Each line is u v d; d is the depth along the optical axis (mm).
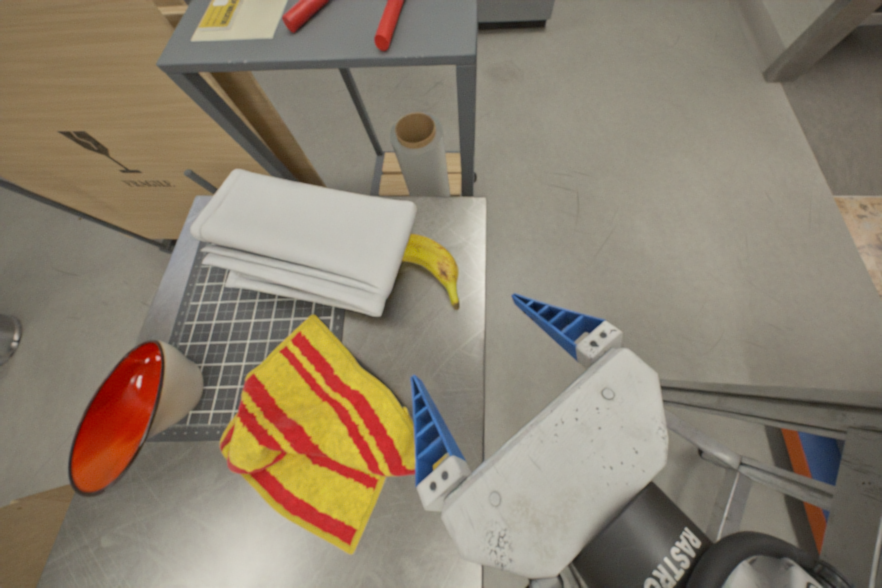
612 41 1426
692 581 92
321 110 1391
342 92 1424
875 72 1258
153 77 538
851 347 898
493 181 1190
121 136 673
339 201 307
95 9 444
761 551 102
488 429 884
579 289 1014
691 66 1337
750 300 965
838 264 987
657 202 1110
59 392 1006
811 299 954
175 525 274
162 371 257
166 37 475
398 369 310
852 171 1103
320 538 263
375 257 284
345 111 1378
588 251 1060
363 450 272
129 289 1126
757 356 906
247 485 281
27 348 1069
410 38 322
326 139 1326
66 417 975
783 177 1113
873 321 919
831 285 965
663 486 809
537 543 122
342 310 334
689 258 1027
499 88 1366
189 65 334
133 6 438
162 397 244
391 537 260
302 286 284
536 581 125
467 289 335
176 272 367
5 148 730
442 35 321
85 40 486
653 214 1094
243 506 276
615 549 108
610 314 978
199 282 357
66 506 777
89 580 264
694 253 1032
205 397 310
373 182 1053
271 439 252
